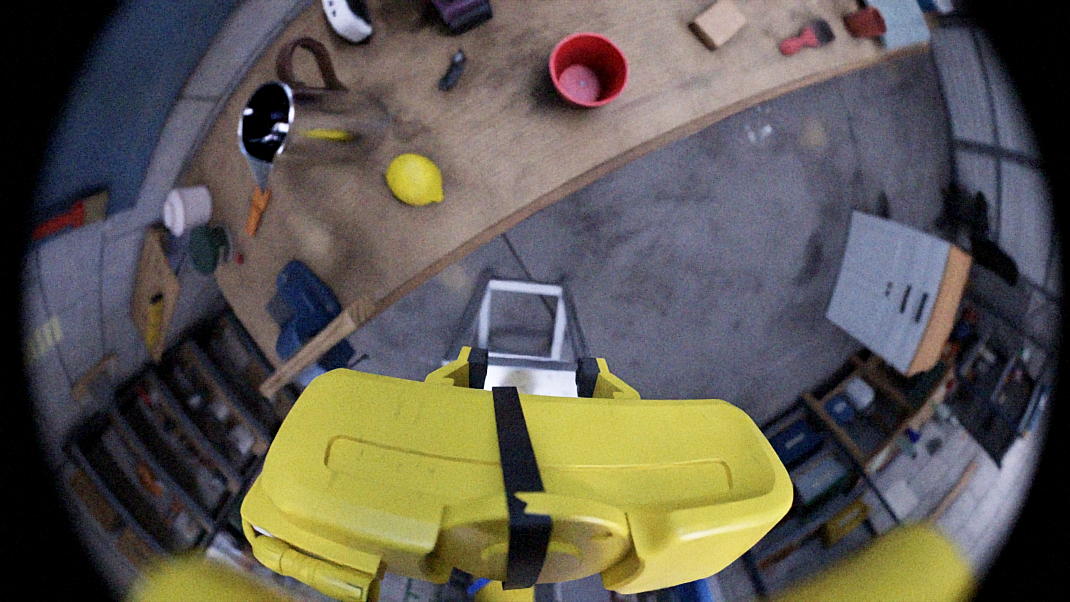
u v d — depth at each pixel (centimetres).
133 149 18.1
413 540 6.2
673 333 161.1
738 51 37.2
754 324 160.6
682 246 141.8
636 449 10.2
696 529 6.2
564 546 7.0
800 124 112.9
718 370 172.9
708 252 143.0
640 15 35.9
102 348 33.2
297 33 32.7
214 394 118.8
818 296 154.2
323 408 9.6
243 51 28.1
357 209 48.5
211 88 28.5
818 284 150.8
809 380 183.3
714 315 157.4
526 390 79.1
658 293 151.6
